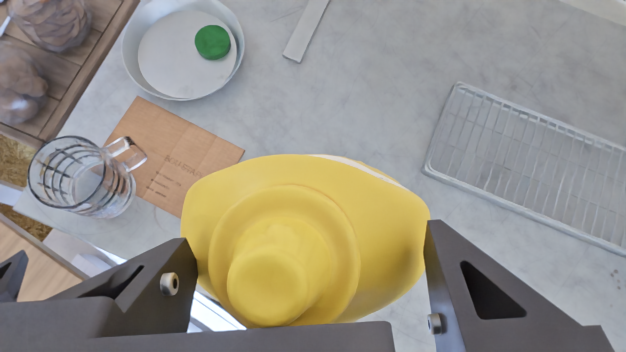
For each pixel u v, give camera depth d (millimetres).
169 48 639
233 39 647
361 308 132
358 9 674
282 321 90
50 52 699
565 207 587
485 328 101
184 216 149
